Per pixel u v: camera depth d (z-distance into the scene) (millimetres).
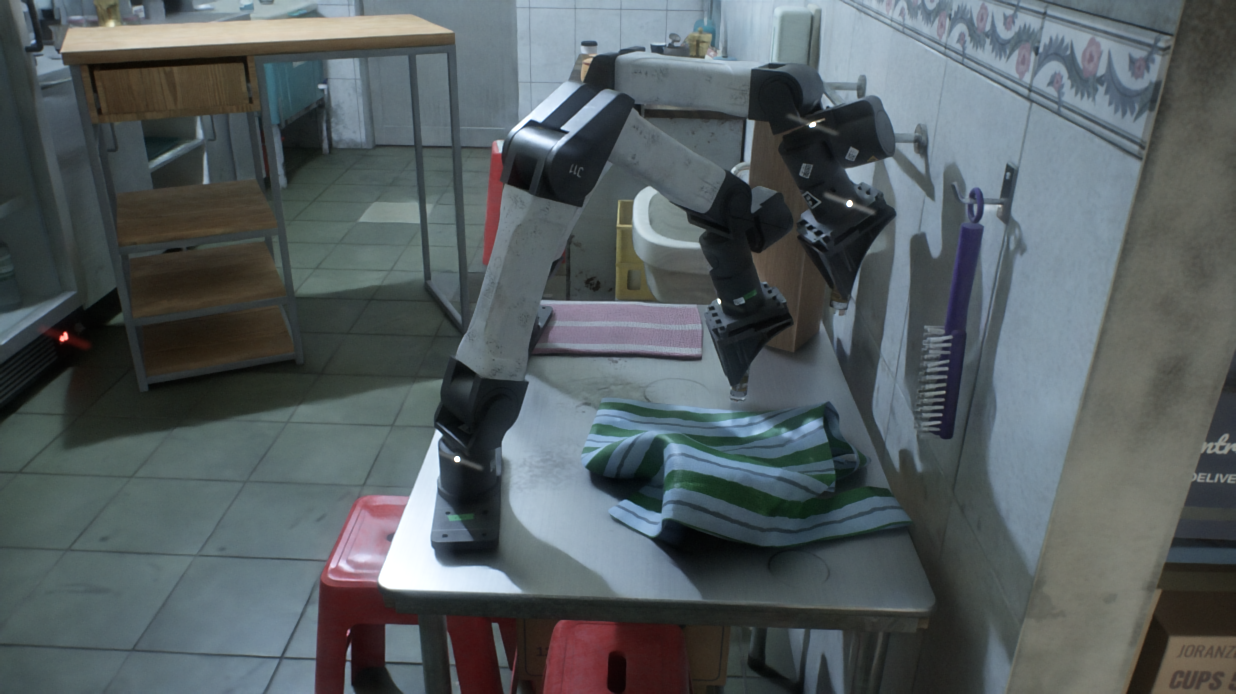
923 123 1104
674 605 913
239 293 2856
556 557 969
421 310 3400
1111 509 740
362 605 1389
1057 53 750
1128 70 639
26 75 2667
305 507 2302
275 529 2220
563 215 964
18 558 2109
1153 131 615
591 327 1477
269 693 1764
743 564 962
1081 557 761
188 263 3082
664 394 1289
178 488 2367
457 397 1001
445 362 3025
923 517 1070
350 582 1387
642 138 1002
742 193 1105
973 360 926
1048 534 753
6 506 2287
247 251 3191
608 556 971
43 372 2827
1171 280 659
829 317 1617
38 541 2166
